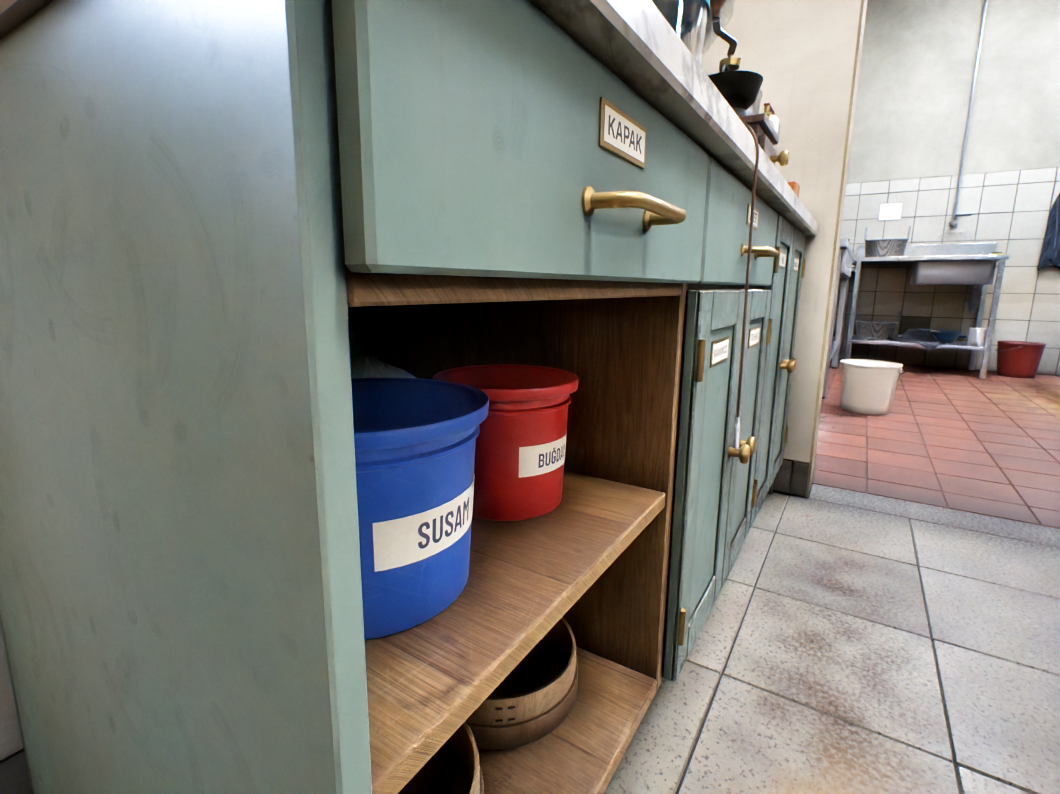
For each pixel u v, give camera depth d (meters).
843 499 1.576
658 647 0.688
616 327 0.653
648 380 0.641
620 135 0.370
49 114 0.300
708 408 0.712
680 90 0.402
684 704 0.795
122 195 0.267
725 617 1.006
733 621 0.994
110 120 0.262
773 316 1.135
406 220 0.212
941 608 1.041
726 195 0.655
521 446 0.547
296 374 0.210
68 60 0.277
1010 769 0.693
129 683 0.367
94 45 0.260
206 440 0.258
